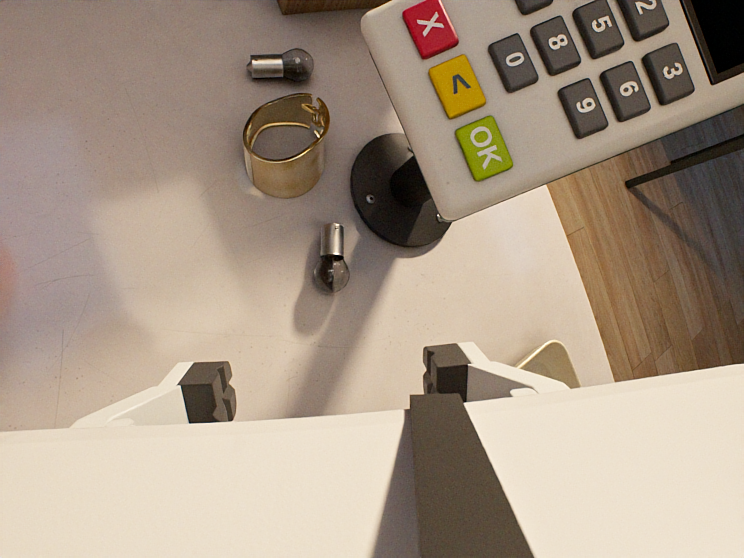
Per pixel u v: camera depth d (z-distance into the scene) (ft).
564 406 0.206
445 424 0.182
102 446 0.183
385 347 0.928
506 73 0.402
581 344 1.194
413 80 0.427
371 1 0.990
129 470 0.167
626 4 0.373
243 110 0.852
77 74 0.719
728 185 8.064
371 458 0.176
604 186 6.051
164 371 0.736
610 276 5.850
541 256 1.161
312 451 0.182
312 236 0.887
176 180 0.781
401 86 0.430
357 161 0.930
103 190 0.722
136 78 0.764
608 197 6.060
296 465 0.172
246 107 0.856
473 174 0.424
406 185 0.891
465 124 0.424
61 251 0.682
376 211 0.935
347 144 0.946
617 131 0.399
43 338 0.656
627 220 6.208
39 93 0.688
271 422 0.210
